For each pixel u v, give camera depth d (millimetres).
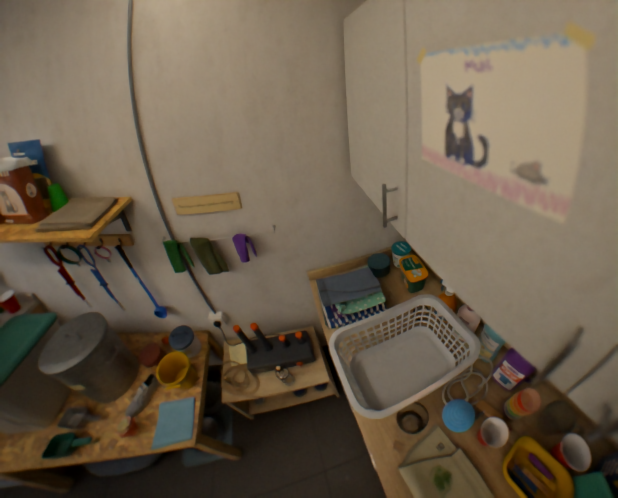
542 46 208
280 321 940
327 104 917
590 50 158
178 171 682
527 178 239
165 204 660
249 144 802
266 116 819
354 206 1036
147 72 588
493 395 352
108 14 466
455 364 480
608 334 105
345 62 885
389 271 1037
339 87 929
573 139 184
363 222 1071
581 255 162
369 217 1082
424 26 404
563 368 134
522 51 233
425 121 435
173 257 628
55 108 383
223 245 784
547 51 203
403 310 641
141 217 605
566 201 189
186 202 696
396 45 508
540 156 222
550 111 208
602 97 153
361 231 1075
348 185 1008
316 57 871
